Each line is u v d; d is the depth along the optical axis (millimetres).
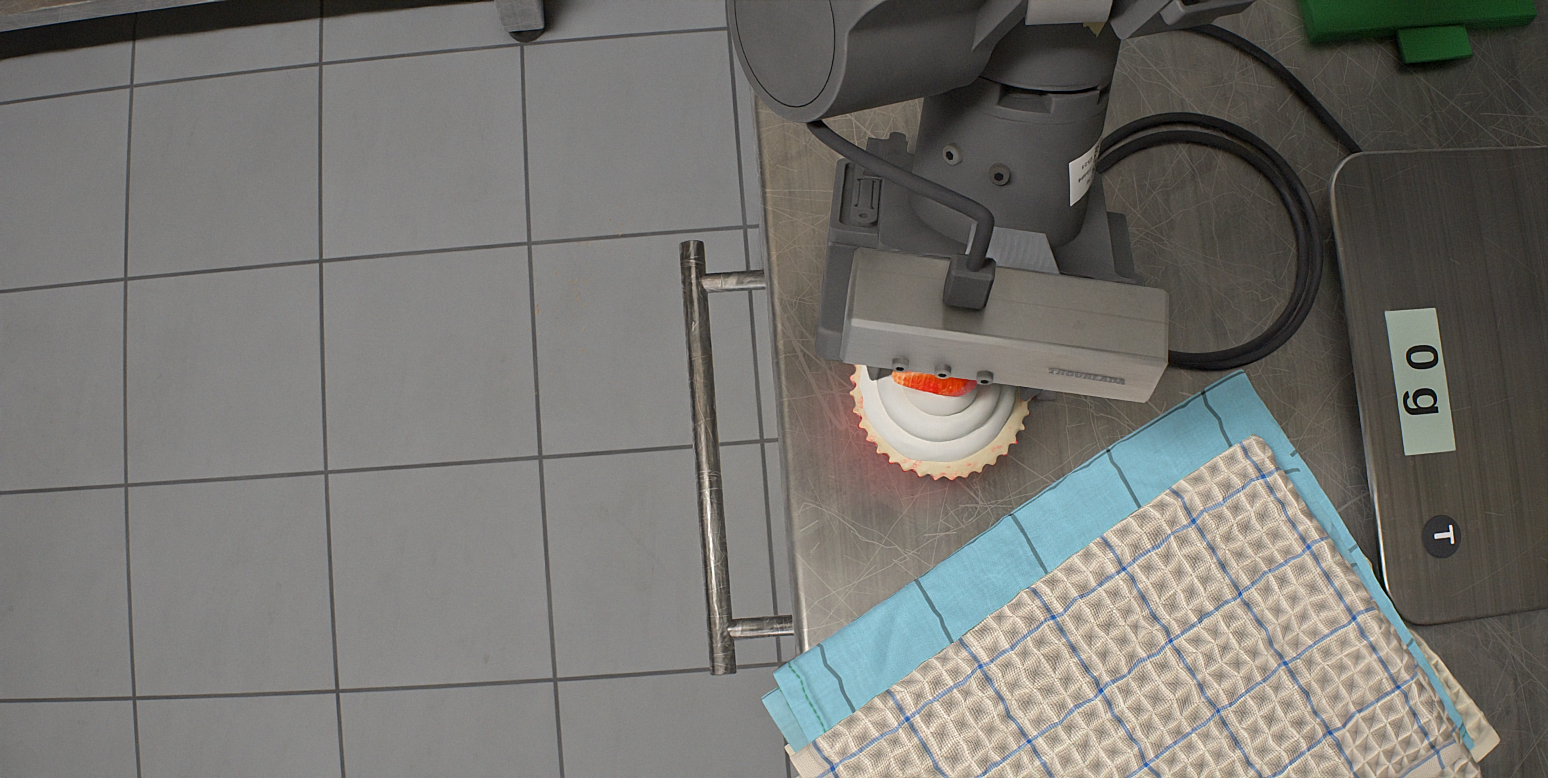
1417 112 733
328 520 1565
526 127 1646
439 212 1627
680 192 1636
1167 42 737
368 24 1666
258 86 1651
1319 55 738
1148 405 703
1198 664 661
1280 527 672
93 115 1642
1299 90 729
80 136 1637
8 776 1506
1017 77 505
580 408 1592
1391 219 699
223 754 1518
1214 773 652
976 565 678
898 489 694
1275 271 716
